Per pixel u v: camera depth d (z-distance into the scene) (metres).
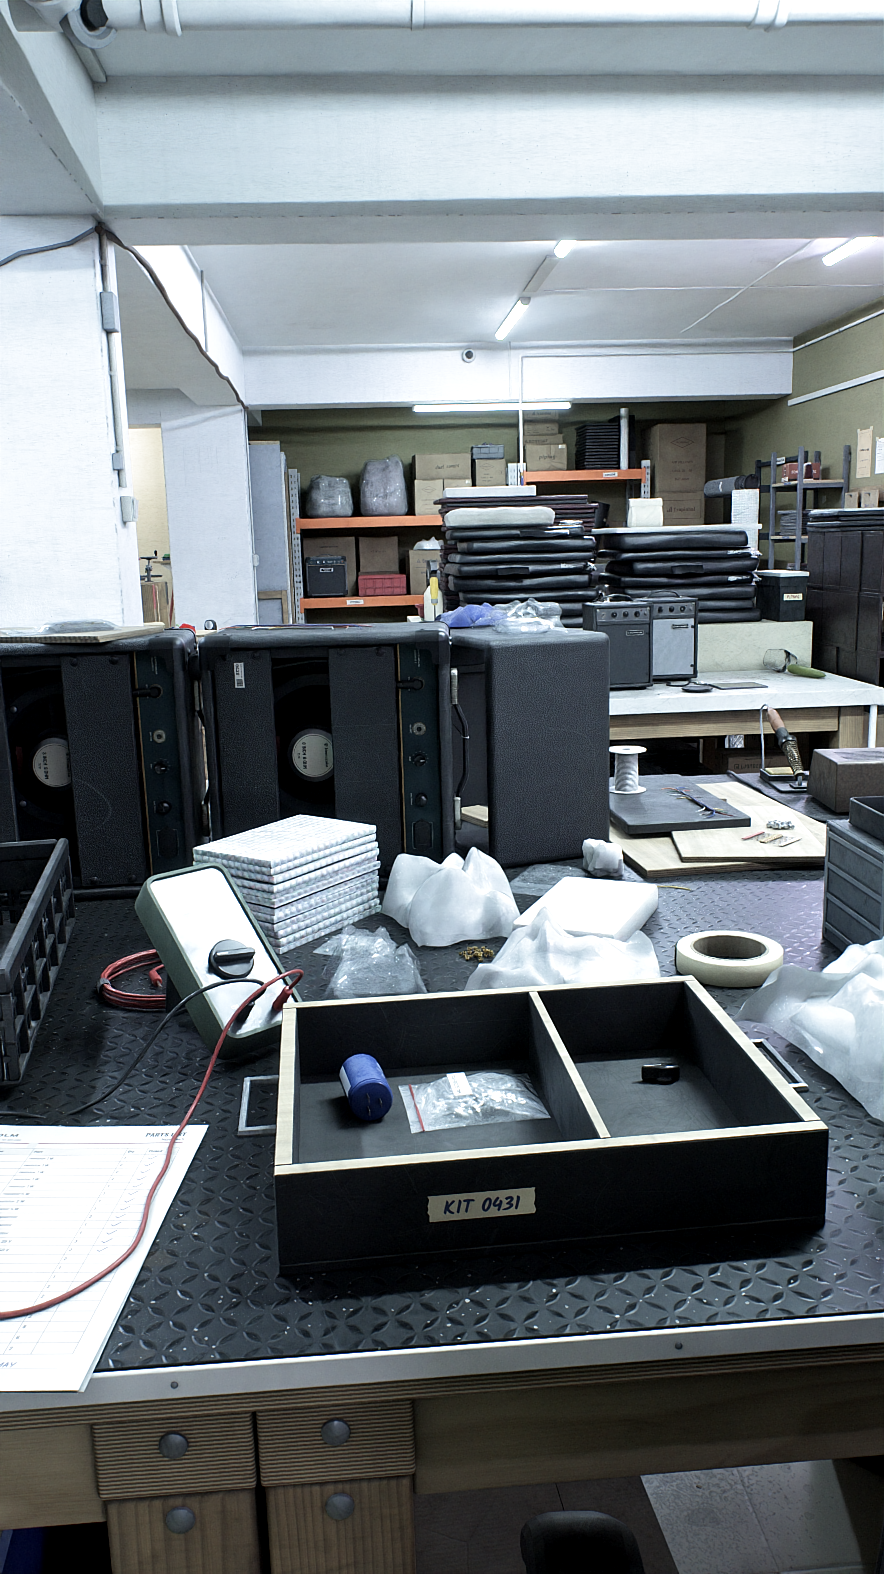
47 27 2.447
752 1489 1.630
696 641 4.023
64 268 3.586
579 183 3.699
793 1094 0.813
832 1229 0.776
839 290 7.048
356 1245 0.744
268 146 3.609
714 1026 0.949
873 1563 1.508
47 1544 1.475
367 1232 0.743
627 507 10.372
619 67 3.586
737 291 6.991
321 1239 0.740
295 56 3.436
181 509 8.609
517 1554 1.527
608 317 7.708
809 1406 0.740
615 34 3.348
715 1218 0.769
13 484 3.699
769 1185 0.769
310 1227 0.738
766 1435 0.742
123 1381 0.661
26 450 3.682
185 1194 0.840
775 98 3.694
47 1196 0.840
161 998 1.170
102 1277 0.743
